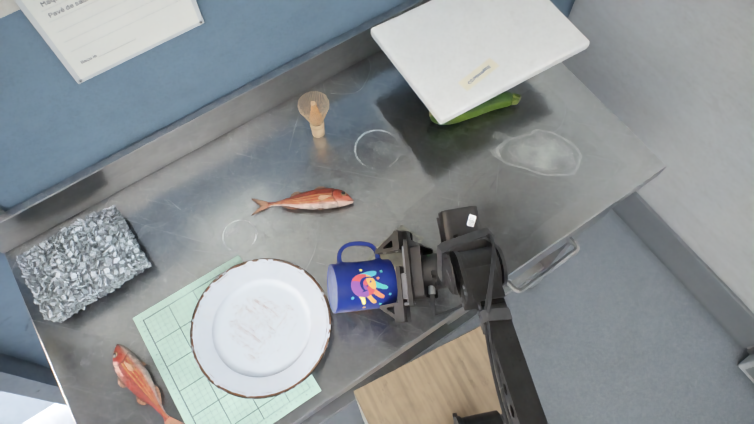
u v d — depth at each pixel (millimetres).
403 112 1202
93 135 1003
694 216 1723
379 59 1263
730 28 1298
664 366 1811
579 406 1763
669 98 1565
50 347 999
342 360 985
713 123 1481
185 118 1094
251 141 1176
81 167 1047
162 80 997
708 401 1764
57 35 804
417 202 1112
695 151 1584
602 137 1171
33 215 1040
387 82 1236
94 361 988
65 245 1021
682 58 1457
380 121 1193
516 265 1055
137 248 1033
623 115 1759
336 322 1014
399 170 1143
